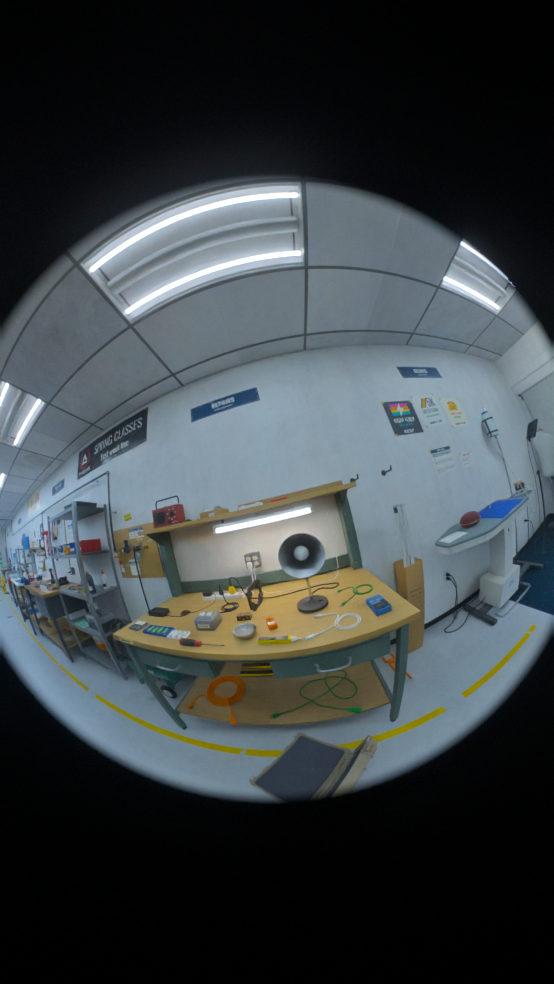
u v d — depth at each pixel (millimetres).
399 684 377
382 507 1133
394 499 1128
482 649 381
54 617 775
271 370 1380
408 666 663
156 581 1252
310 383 1320
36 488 1794
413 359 1249
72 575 1406
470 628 615
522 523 831
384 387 1245
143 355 969
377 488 1155
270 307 892
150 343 897
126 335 737
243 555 1203
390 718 333
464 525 799
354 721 417
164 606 932
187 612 823
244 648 496
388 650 429
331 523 1164
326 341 1281
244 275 613
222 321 933
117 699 493
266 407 1332
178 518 1069
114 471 1458
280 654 450
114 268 284
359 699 487
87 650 886
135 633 572
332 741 320
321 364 1337
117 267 290
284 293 787
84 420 1257
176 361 1162
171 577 1125
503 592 537
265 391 1354
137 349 892
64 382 744
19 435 768
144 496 1364
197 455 1346
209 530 1255
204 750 281
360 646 450
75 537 974
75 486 1552
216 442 1340
